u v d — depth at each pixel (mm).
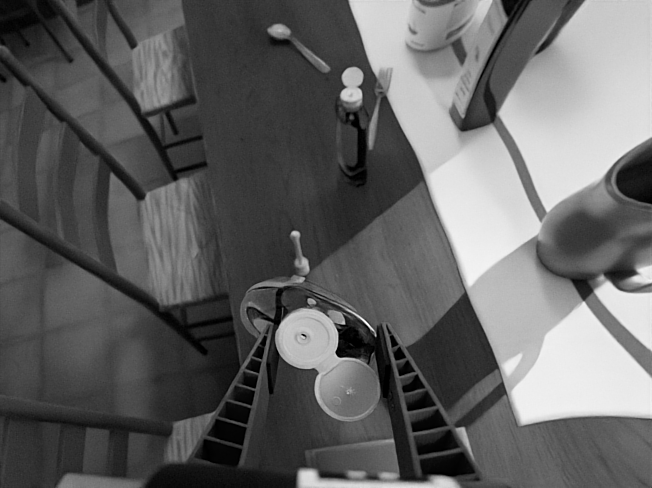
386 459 502
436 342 555
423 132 667
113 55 2187
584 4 612
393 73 723
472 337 545
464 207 606
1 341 1717
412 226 619
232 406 152
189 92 1273
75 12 1097
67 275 1740
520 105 638
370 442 517
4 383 1642
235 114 786
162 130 1586
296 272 643
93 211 937
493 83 567
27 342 1679
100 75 2154
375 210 643
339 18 805
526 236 568
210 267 1041
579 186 573
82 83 2173
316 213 669
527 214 578
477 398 519
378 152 677
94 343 1593
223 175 744
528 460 481
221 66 844
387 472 497
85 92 2136
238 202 716
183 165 1775
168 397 1440
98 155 995
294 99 761
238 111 787
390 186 650
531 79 647
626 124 588
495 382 519
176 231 1105
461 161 632
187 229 1098
